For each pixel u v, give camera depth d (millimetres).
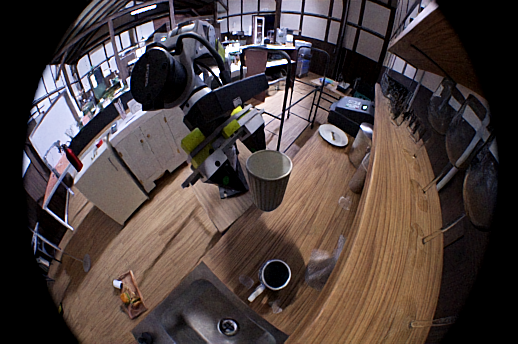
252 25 4758
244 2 3929
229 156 504
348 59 3597
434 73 191
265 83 193
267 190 217
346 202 551
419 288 75
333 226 491
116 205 1035
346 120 798
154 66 95
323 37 3597
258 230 481
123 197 1096
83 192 623
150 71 97
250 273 397
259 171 272
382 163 201
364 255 118
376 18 1834
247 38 5448
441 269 74
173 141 1406
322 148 736
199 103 128
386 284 94
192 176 182
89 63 2296
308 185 595
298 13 3371
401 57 411
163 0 2107
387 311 74
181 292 332
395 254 112
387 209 149
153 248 1146
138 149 1079
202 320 397
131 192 1175
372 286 96
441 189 167
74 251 713
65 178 1149
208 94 117
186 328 333
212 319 407
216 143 196
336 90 1812
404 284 87
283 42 2584
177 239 1244
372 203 155
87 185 657
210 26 148
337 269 124
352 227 158
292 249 445
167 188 1578
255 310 328
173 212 1408
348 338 68
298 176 620
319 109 2857
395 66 1029
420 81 349
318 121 2546
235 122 206
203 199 587
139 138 1033
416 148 257
